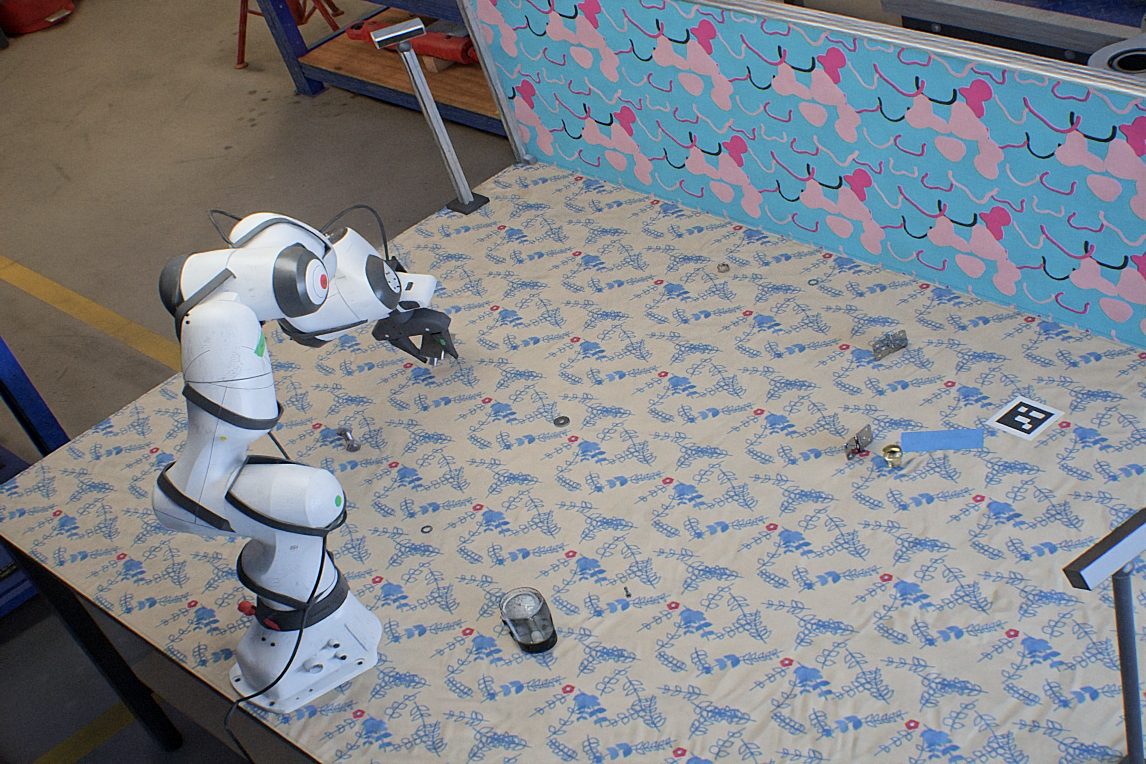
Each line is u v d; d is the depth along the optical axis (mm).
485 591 2580
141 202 5396
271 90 5826
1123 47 2858
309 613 2439
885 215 2899
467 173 5093
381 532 2736
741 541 2547
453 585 2605
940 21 3543
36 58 6511
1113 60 2846
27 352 4840
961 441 2614
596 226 3304
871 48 2639
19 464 4184
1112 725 2143
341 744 2398
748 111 2956
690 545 2564
